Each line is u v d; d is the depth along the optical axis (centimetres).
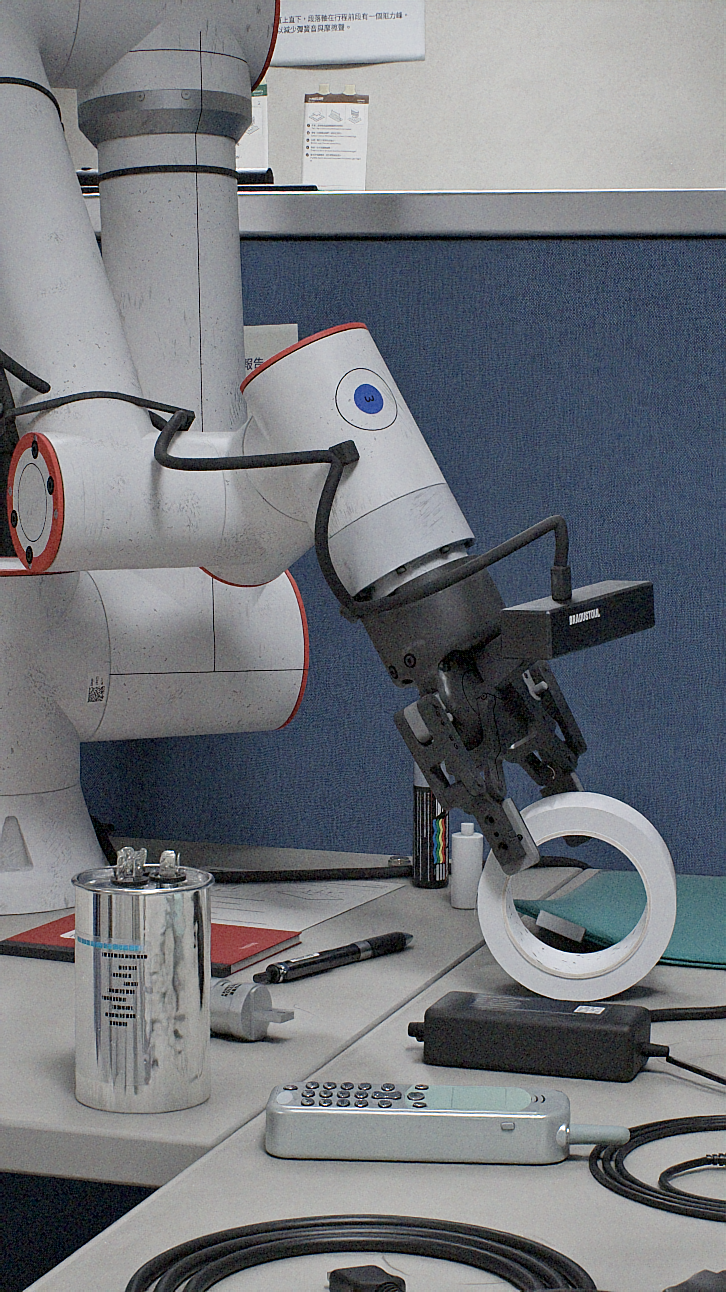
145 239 180.0
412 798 200.0
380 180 608.1
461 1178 118.8
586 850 196.4
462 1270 107.0
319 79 610.0
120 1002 127.8
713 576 191.7
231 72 180.9
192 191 180.2
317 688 201.4
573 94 593.1
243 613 180.4
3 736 173.0
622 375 192.3
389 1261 108.0
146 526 157.1
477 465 196.1
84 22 176.2
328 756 201.7
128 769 206.6
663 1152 122.9
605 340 192.4
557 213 192.3
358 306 197.6
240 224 199.5
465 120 600.9
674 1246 110.1
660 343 191.2
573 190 192.0
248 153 616.6
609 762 195.3
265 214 198.8
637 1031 134.8
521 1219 113.3
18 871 172.9
